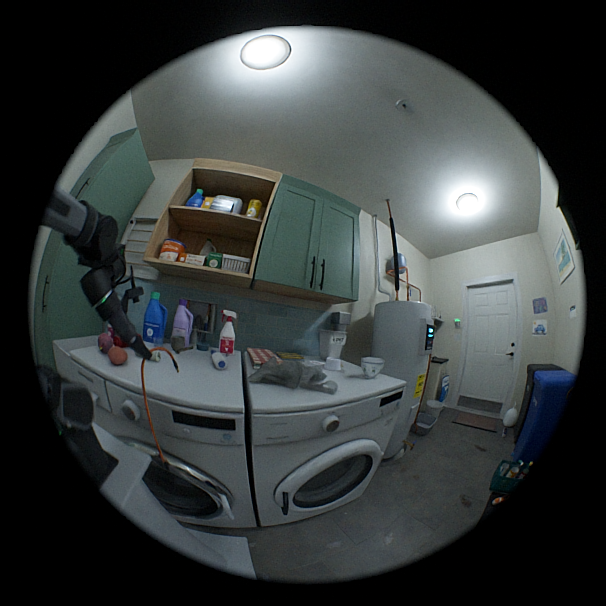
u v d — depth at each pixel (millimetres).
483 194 638
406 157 774
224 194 962
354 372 766
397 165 898
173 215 678
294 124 674
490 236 1082
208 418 273
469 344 1567
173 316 837
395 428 867
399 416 882
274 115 576
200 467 226
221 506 168
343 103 440
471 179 594
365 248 1605
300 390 485
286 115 584
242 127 652
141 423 176
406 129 505
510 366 780
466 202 845
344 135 739
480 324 1439
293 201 925
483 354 1289
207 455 249
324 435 398
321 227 986
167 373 343
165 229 652
